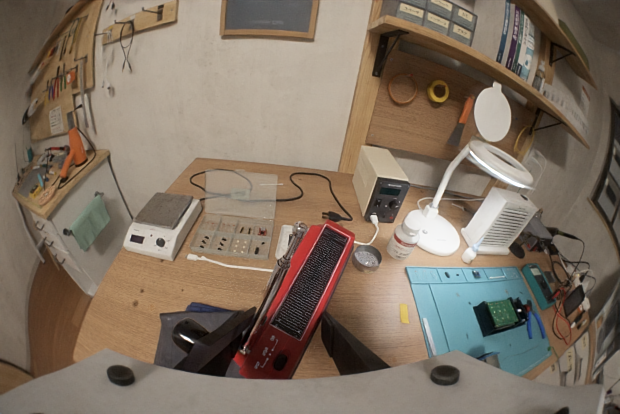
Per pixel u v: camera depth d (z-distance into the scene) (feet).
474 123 1.914
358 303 1.217
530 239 1.765
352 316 1.148
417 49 1.647
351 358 0.280
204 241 1.366
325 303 0.484
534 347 0.920
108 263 2.418
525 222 1.475
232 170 2.094
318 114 2.119
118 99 1.820
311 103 2.045
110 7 0.924
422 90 1.761
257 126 2.195
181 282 1.126
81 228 1.747
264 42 1.651
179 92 1.894
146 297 0.991
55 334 1.474
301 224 0.227
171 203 1.395
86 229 1.842
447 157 2.197
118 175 2.523
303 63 1.791
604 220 1.733
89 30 0.948
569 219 2.886
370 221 1.814
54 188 1.344
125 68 1.597
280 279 0.260
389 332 1.087
